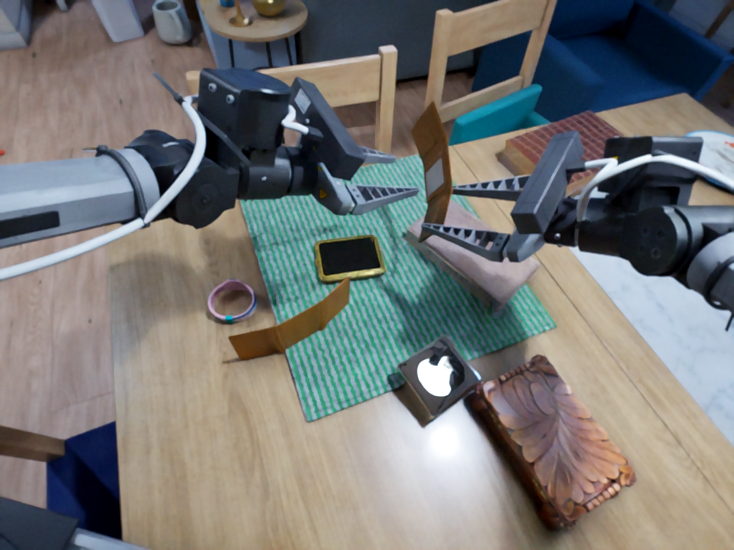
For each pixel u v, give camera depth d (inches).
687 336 24.94
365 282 25.72
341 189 16.88
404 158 32.59
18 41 90.34
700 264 11.33
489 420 20.79
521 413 19.82
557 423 19.61
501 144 34.53
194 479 19.16
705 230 11.60
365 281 25.76
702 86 67.85
